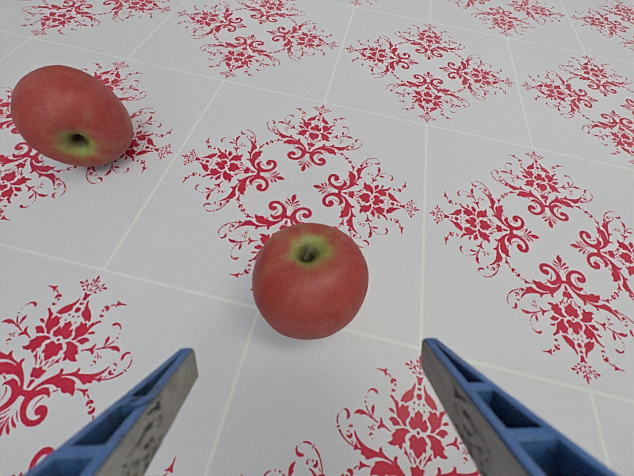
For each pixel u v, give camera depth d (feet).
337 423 0.506
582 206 0.807
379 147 0.855
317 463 0.477
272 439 0.487
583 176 0.866
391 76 1.040
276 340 0.565
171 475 0.454
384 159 0.833
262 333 0.570
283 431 0.494
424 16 1.289
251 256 0.649
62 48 0.960
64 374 0.509
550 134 0.952
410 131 0.902
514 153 0.892
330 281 0.407
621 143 0.959
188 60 0.986
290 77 0.987
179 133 0.816
